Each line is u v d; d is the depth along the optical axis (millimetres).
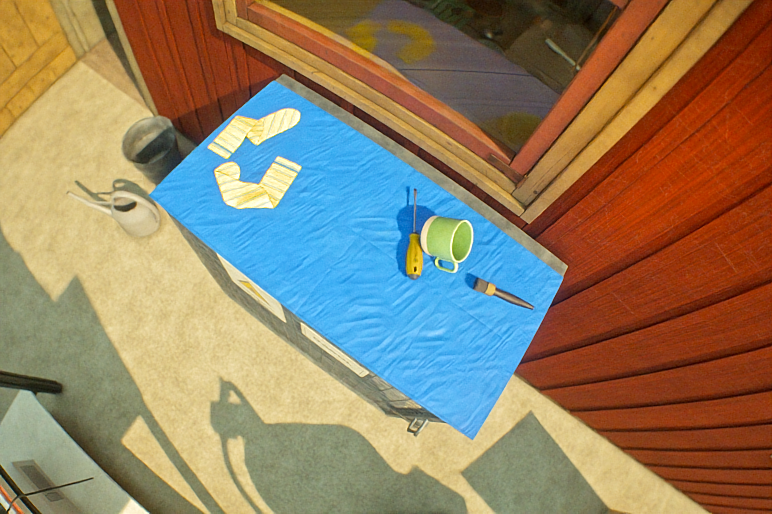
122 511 1185
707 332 807
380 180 969
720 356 827
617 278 892
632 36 464
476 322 892
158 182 1831
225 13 956
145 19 1215
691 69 438
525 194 888
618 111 579
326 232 908
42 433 1211
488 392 846
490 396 843
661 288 822
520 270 948
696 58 406
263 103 997
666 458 1507
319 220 914
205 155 927
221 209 889
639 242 772
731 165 497
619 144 632
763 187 474
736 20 333
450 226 834
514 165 844
